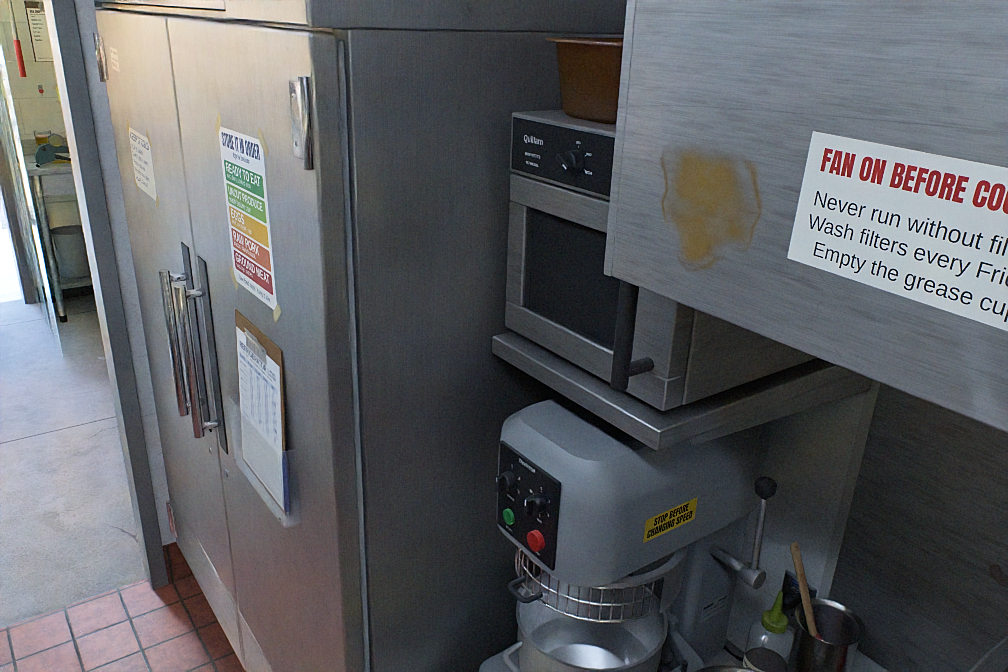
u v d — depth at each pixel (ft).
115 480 10.358
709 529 4.118
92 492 10.089
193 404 5.474
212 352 5.439
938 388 1.838
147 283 6.842
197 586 8.547
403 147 3.597
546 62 3.898
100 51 6.387
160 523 8.298
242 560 6.035
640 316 3.292
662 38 2.289
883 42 1.780
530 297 3.984
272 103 3.657
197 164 4.858
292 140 3.552
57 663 7.492
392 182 3.623
